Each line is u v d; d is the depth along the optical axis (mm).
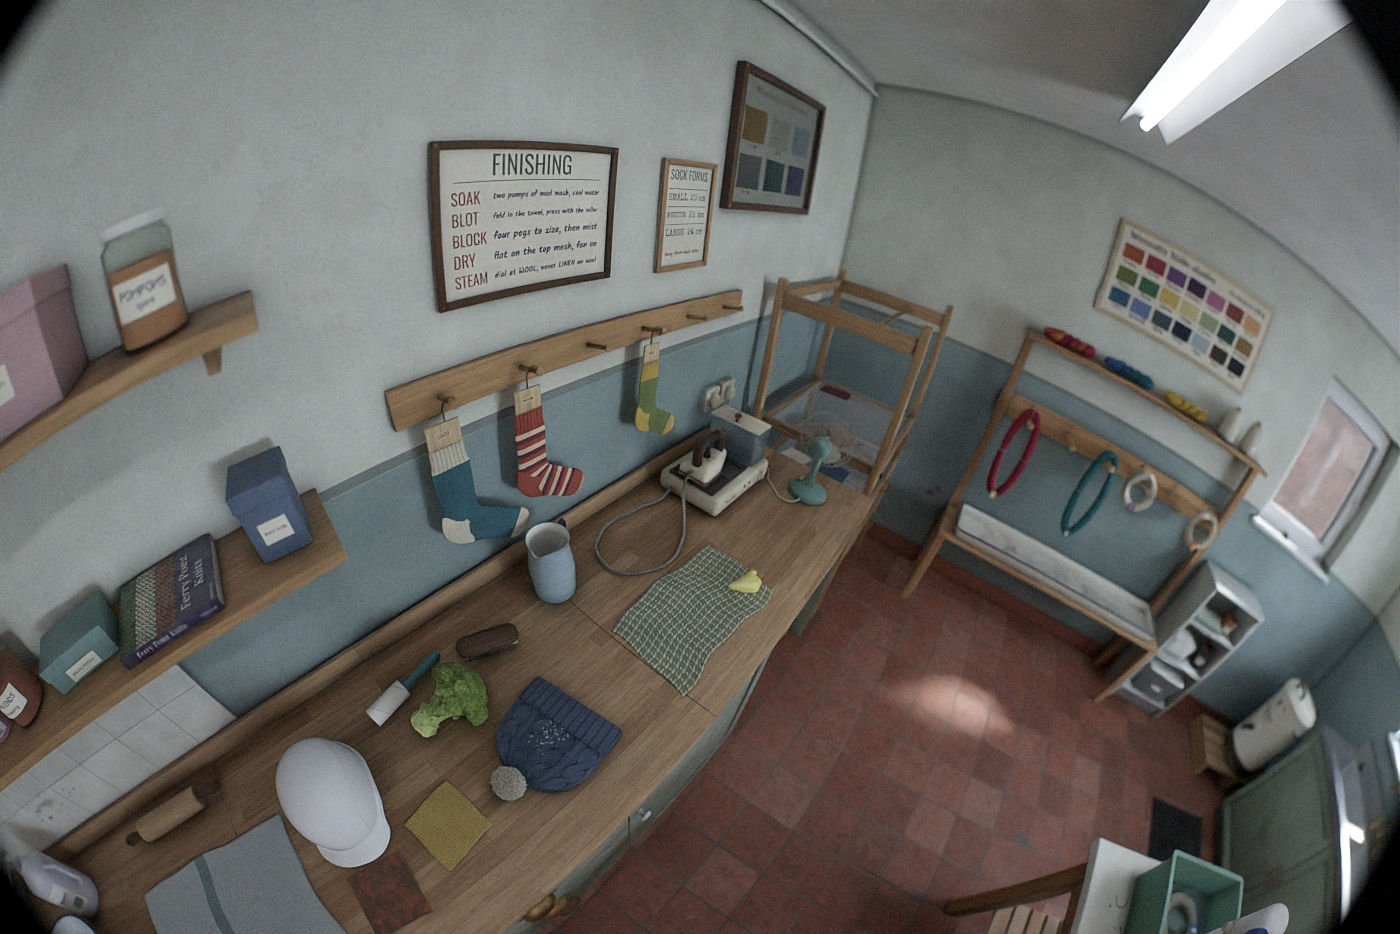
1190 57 262
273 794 493
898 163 1706
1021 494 1974
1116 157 1053
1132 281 1237
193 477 421
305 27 270
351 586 752
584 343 1006
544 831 615
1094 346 1478
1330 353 547
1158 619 1543
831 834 1281
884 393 2281
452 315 726
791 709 1736
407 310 649
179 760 400
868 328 1407
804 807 1376
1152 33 309
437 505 875
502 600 1030
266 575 459
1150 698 1498
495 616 989
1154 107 537
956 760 1509
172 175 239
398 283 614
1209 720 1240
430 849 530
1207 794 956
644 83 771
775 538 1327
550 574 978
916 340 1319
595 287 976
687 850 1222
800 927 982
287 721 632
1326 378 595
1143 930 274
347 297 551
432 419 785
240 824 406
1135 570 1624
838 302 2063
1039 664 1910
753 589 1128
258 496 434
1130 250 1189
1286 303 691
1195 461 1265
